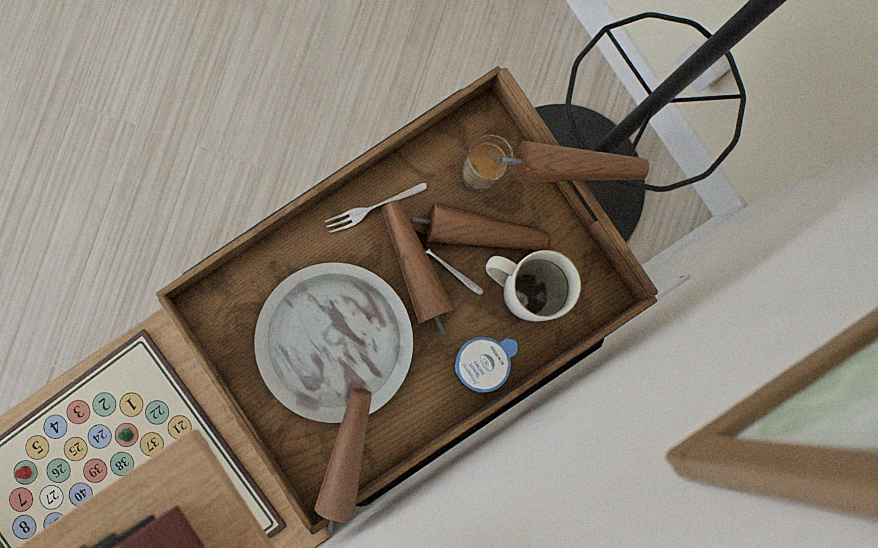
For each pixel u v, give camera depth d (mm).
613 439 675
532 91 1901
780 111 1508
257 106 1899
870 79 1286
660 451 568
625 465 589
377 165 1077
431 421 1062
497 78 1046
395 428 1061
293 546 1109
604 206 1870
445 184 1076
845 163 1397
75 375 1120
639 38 1763
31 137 1896
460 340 1066
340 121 1898
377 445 1060
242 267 1071
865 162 1257
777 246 1049
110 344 1122
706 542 394
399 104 1899
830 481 330
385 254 1072
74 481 1107
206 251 1883
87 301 1878
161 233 1885
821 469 340
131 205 1889
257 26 1908
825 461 345
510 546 581
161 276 1881
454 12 1909
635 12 1723
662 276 1534
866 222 846
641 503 498
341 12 1910
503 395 1034
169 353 1121
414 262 1025
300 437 1061
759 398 472
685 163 1864
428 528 796
